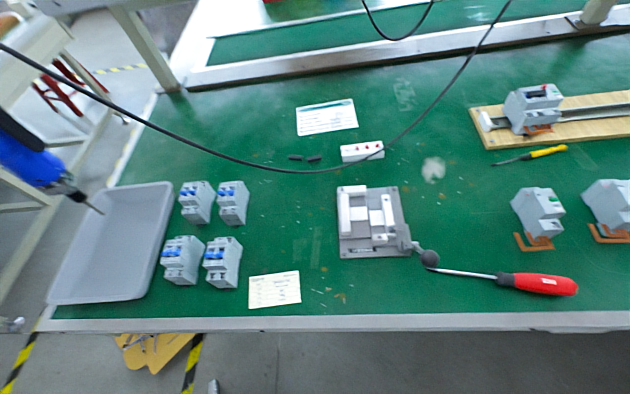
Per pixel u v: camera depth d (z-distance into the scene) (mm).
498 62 729
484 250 476
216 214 608
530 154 552
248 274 521
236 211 546
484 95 673
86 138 1836
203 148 357
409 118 672
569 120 577
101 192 647
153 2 704
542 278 413
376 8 973
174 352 1149
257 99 809
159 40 2427
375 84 761
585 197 491
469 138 610
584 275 432
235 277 511
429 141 624
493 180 546
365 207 541
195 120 802
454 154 594
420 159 601
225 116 790
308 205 583
